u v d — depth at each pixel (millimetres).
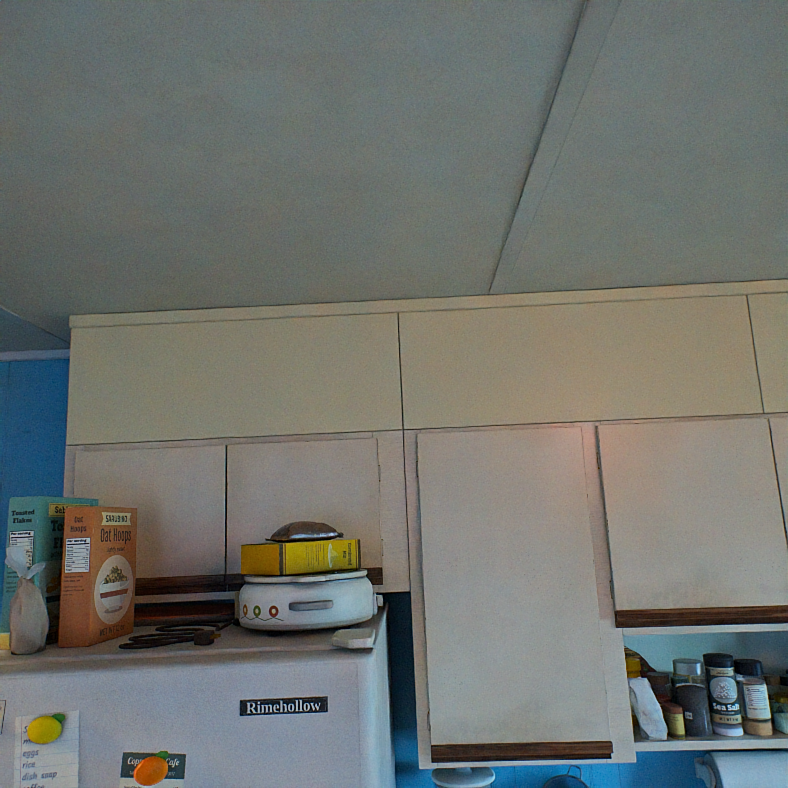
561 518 1613
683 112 995
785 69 912
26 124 958
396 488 1660
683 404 1676
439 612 1585
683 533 1603
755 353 1695
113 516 1411
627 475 1632
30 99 905
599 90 935
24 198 1160
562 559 1595
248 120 966
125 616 1433
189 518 1642
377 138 1023
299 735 1085
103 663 1147
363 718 1088
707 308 1719
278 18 780
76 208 1200
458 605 1586
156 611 1796
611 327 1717
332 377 1714
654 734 1620
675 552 1596
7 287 1553
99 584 1343
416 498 1654
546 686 1546
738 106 988
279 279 1570
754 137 1070
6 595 1331
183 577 1608
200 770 1080
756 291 1711
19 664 1181
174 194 1164
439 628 1579
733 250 1520
